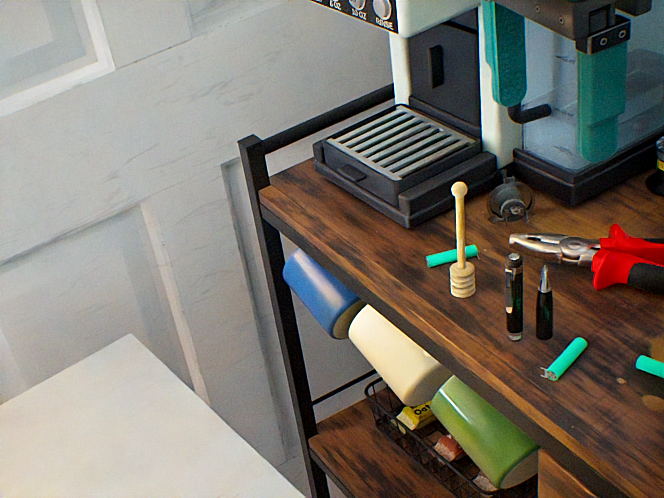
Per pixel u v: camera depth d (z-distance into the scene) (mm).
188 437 867
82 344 1262
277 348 1432
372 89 1256
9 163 1088
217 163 1209
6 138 1071
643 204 866
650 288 760
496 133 898
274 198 1010
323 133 1272
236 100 1175
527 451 811
